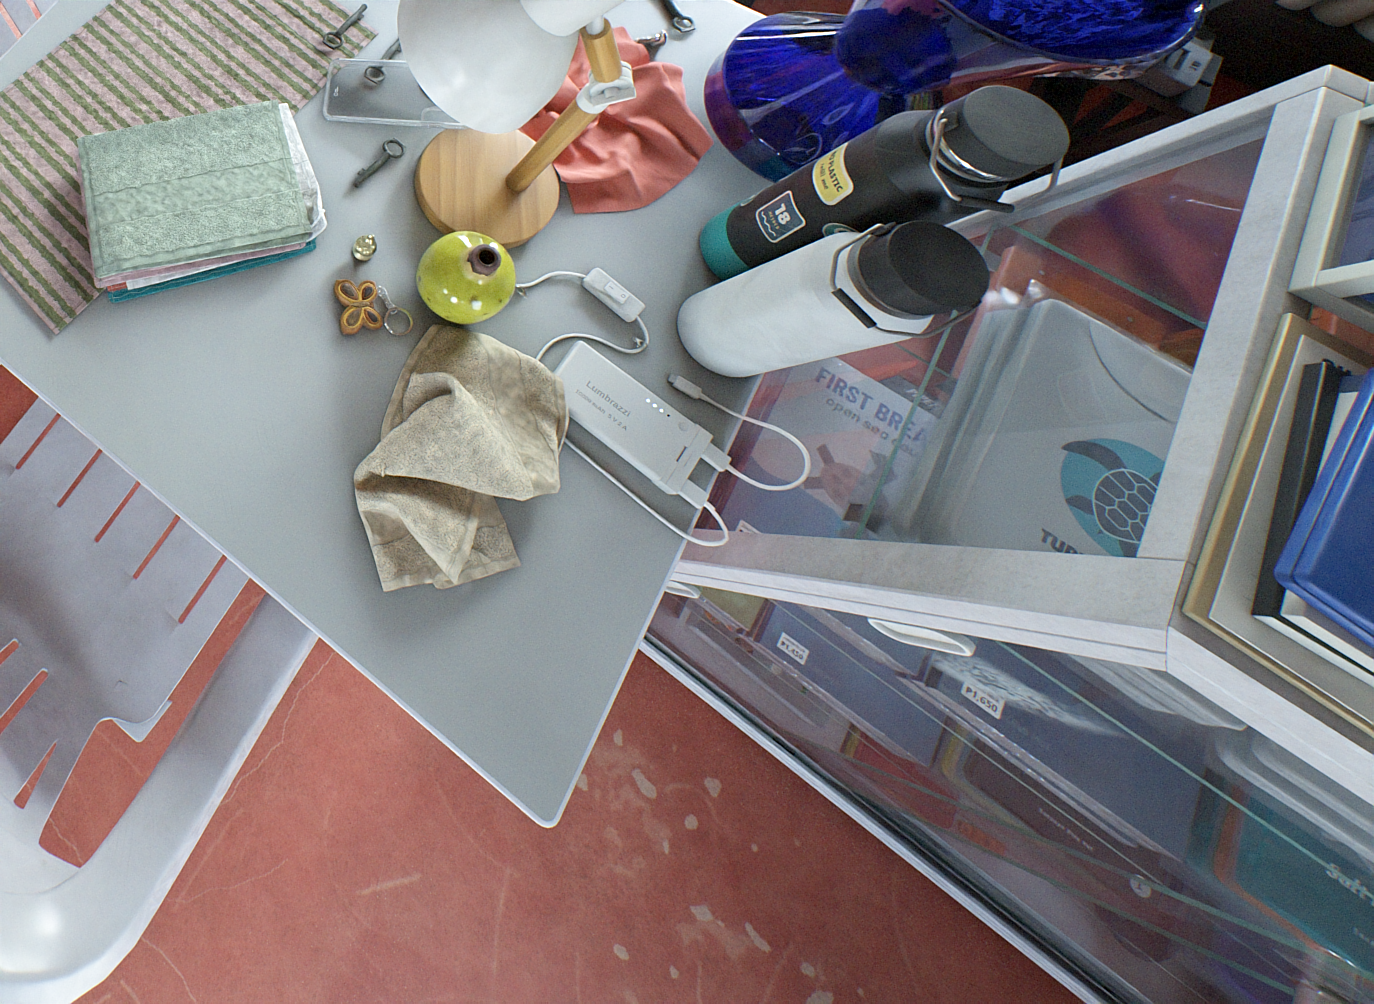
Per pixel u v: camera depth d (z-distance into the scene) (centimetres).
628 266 77.2
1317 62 146.4
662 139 81.6
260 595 129.5
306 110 87.4
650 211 79.5
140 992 109.4
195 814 65.5
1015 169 50.0
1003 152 49.7
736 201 79.3
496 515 67.5
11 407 145.8
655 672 121.1
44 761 121.7
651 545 66.6
